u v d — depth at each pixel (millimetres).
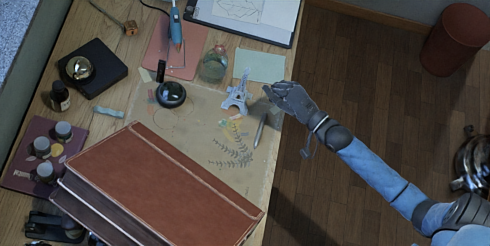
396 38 3018
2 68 1387
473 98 2937
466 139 2777
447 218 1238
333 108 2766
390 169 1606
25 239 1524
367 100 2820
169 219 1394
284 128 2673
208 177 1581
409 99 2865
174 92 1739
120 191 1392
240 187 1691
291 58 1919
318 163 2626
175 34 1742
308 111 1637
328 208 2540
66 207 1425
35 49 1665
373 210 2573
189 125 1749
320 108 2754
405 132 2778
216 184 1574
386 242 2518
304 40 2910
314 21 2973
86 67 1683
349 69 2881
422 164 2718
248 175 1712
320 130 1629
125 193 1395
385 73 2909
